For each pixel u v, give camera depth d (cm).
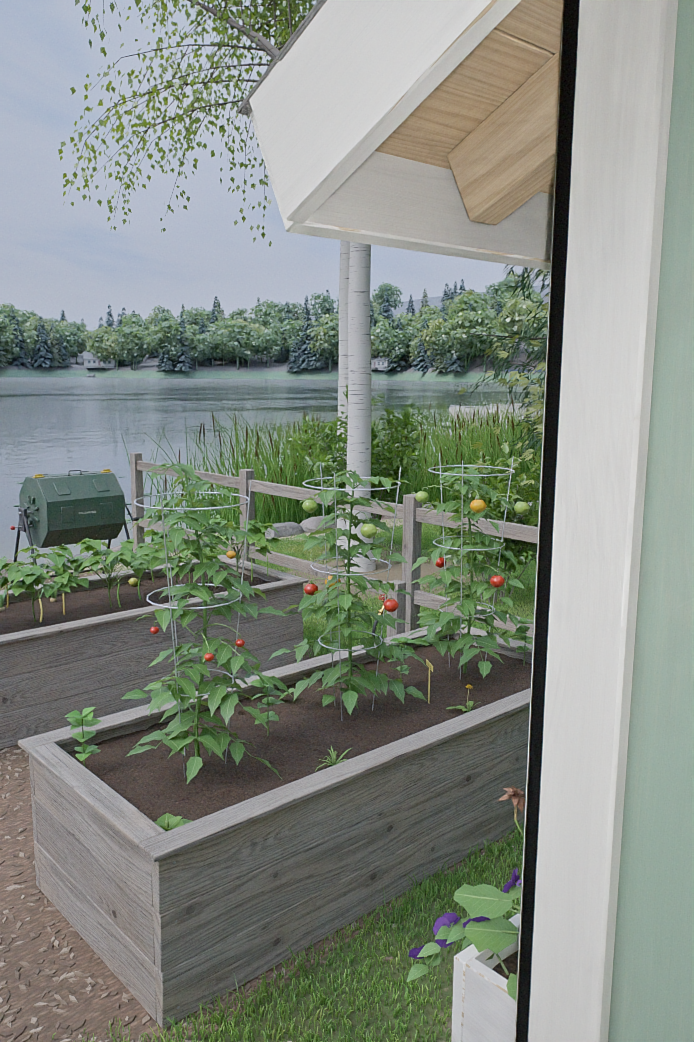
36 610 475.8
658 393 61.4
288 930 263.9
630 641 64.2
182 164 840.7
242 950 252.3
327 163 60.2
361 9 56.1
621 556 62.8
